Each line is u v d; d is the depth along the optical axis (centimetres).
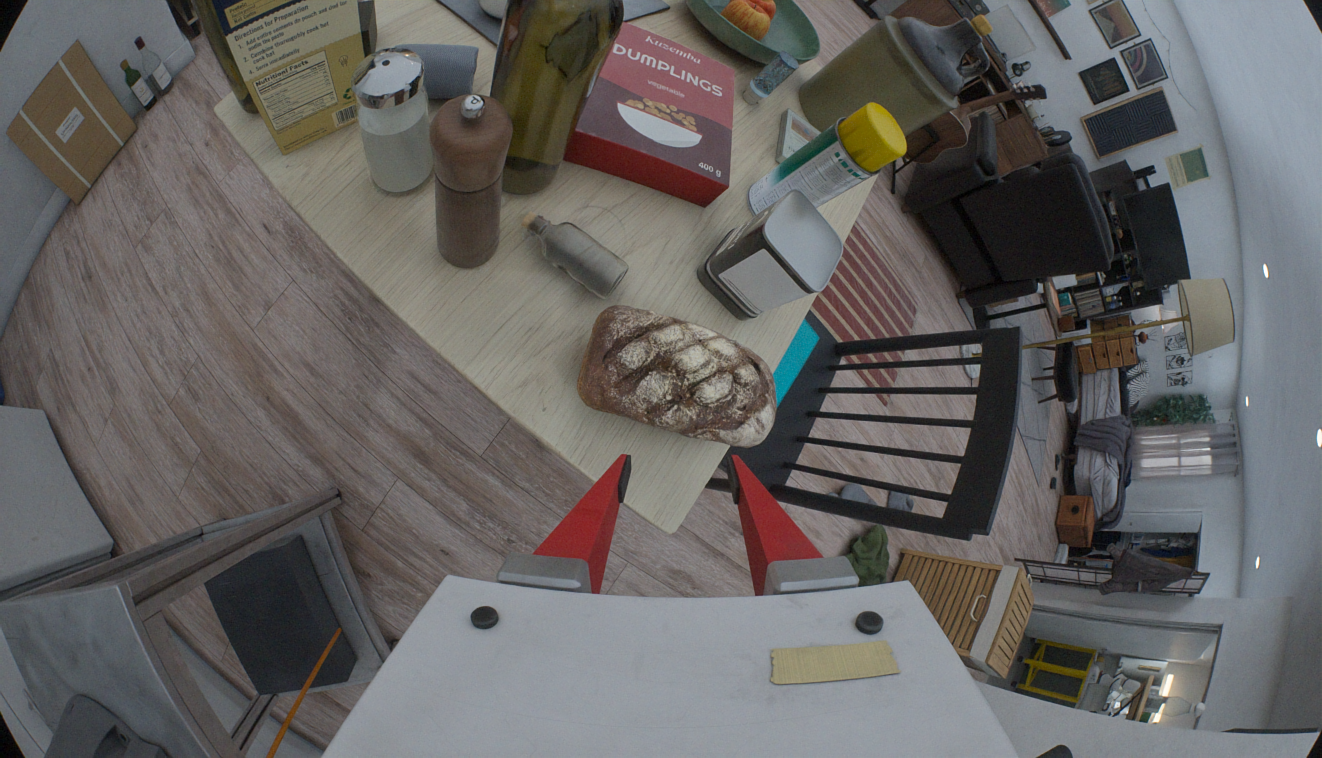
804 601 8.1
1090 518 280.3
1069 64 168.3
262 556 51.5
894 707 5.0
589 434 35.7
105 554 32.8
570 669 6.4
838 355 90.4
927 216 185.5
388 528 84.6
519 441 102.1
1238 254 116.0
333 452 80.6
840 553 146.8
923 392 66.2
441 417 94.1
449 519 91.9
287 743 49.4
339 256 27.4
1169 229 159.7
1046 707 65.1
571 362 35.7
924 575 146.5
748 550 13.7
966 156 153.5
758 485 15.9
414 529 87.6
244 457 68.3
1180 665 121.5
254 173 71.2
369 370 86.9
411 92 20.1
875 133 29.7
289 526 50.0
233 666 54.0
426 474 90.8
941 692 5.0
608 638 7.2
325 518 67.5
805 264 33.4
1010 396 51.0
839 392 82.2
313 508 63.1
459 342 31.7
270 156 23.8
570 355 35.7
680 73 38.6
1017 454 246.4
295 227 78.5
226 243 67.7
